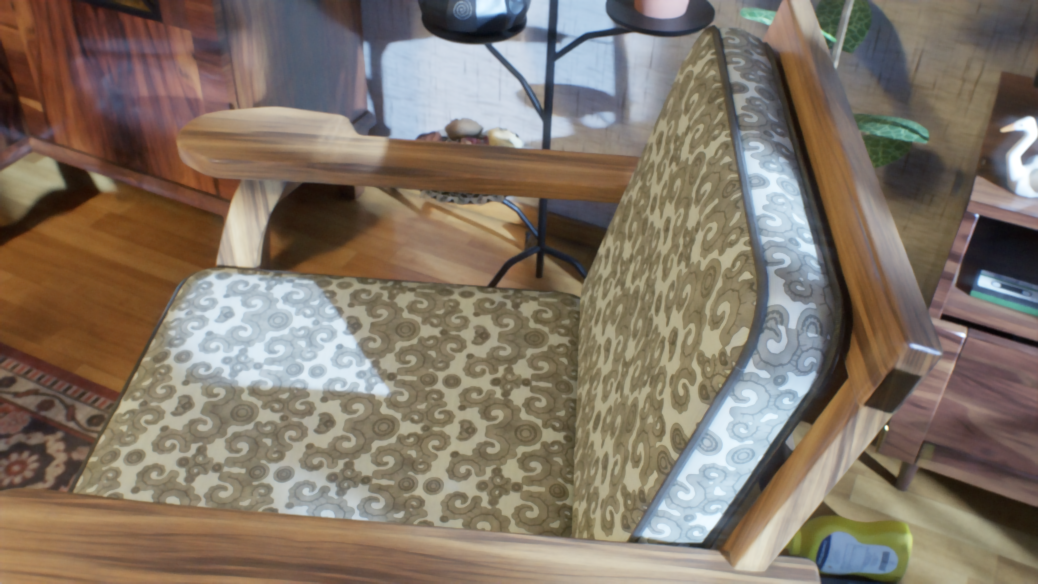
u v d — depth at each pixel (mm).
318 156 1334
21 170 2372
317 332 1331
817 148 931
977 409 1460
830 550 1520
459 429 1207
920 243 1866
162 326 1338
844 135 904
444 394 1258
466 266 2137
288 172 1326
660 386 875
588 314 1249
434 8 1639
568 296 1417
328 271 2110
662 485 845
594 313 1216
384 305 1375
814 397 767
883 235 787
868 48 1707
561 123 2068
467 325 1348
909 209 1838
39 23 1889
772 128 945
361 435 1202
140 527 862
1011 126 1276
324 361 1294
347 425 1214
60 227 2201
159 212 2256
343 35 2049
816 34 1076
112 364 1874
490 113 2133
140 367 1277
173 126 1885
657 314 953
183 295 1387
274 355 1299
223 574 829
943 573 1569
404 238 2208
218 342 1302
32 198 2284
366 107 2215
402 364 1295
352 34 2078
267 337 1321
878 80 1730
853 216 818
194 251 2149
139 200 2290
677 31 1422
